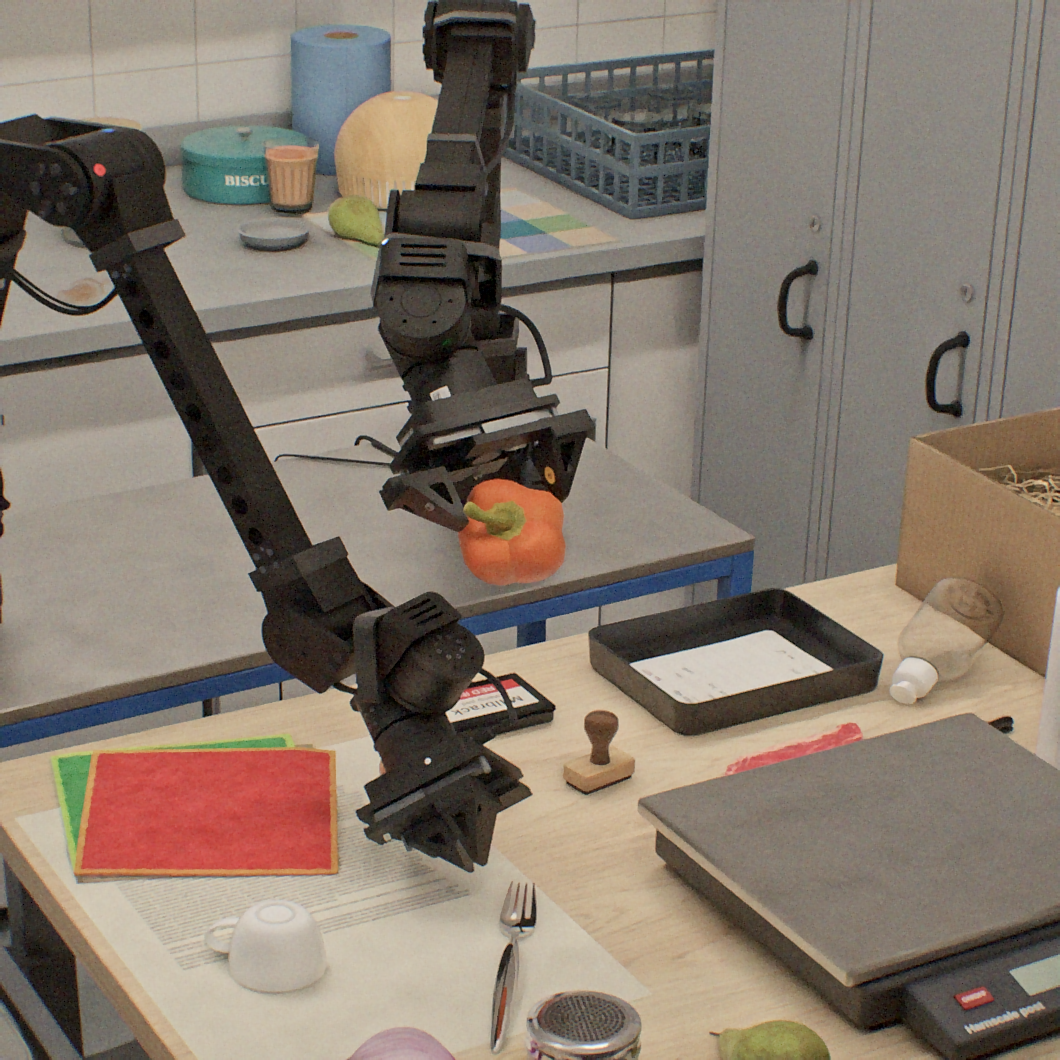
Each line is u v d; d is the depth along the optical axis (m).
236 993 1.709
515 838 1.905
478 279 1.724
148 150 1.858
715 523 2.432
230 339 3.077
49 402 2.995
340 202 3.233
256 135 3.450
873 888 1.743
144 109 3.514
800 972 1.722
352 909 1.809
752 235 3.135
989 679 2.160
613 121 3.825
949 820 1.830
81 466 3.052
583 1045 1.512
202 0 3.486
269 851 1.867
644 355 3.402
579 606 2.329
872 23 2.829
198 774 1.969
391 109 3.334
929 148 2.790
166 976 1.726
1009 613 2.185
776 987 1.730
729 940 1.783
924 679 2.105
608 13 3.810
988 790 1.871
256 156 3.359
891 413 2.962
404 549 2.362
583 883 1.849
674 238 3.287
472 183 1.774
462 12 2.063
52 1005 2.044
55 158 1.817
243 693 3.309
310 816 1.915
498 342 2.311
